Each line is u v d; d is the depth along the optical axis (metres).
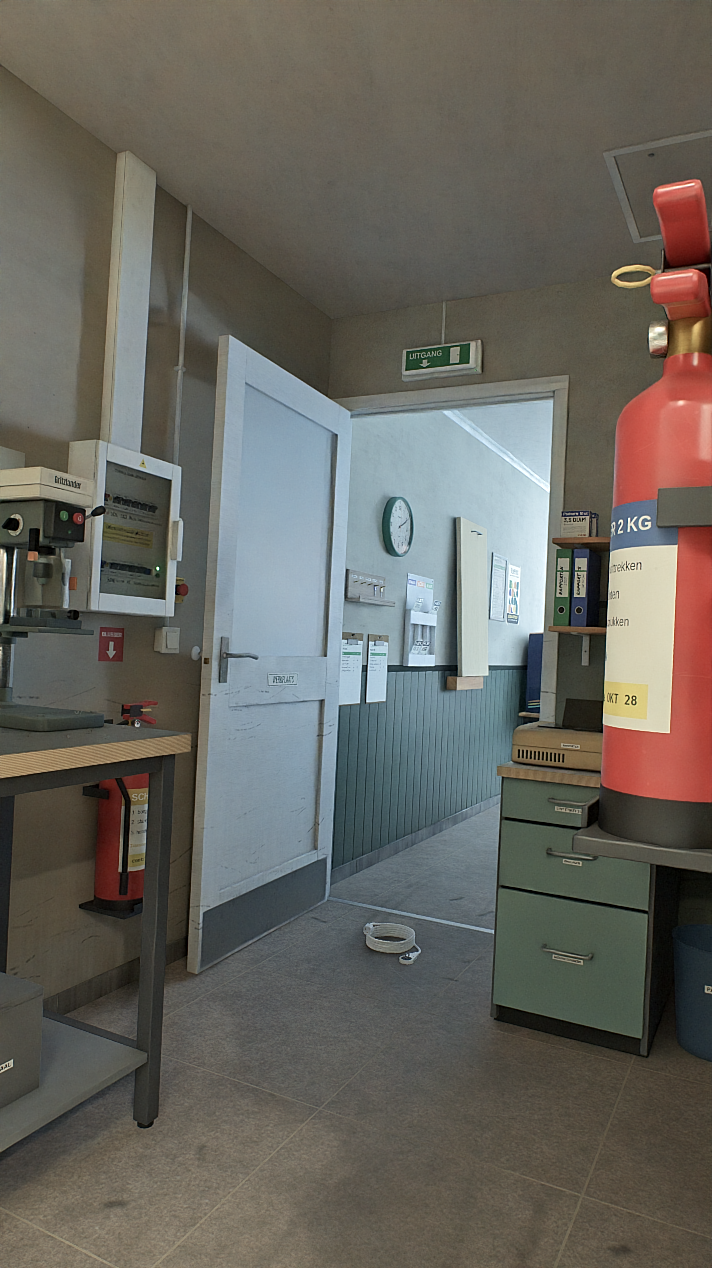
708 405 0.527
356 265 2.991
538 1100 1.957
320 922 3.156
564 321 3.046
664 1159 1.741
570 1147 1.772
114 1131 1.750
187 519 2.697
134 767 1.697
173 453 2.605
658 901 2.250
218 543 2.612
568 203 2.507
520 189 2.444
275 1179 1.619
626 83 1.962
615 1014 2.185
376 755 4.041
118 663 2.438
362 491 3.806
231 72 1.992
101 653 2.373
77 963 2.331
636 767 0.538
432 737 4.693
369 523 3.882
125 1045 1.788
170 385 2.598
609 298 2.974
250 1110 1.858
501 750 5.883
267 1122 1.814
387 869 3.962
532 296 3.104
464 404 3.260
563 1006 2.247
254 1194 1.571
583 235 2.695
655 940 2.225
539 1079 2.055
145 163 2.398
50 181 2.145
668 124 2.106
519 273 2.991
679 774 0.524
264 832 2.958
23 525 1.792
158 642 2.565
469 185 2.437
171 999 2.415
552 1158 1.730
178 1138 1.738
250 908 2.862
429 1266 1.405
